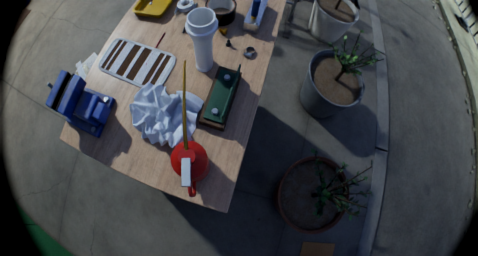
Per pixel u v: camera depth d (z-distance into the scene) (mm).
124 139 486
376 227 1299
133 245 1102
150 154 484
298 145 1456
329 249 1224
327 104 1252
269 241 1222
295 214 1016
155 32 601
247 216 1266
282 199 1036
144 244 1118
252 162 1385
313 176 1091
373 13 2093
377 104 1652
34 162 1137
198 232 1198
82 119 457
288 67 1655
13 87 1298
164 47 585
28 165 1113
